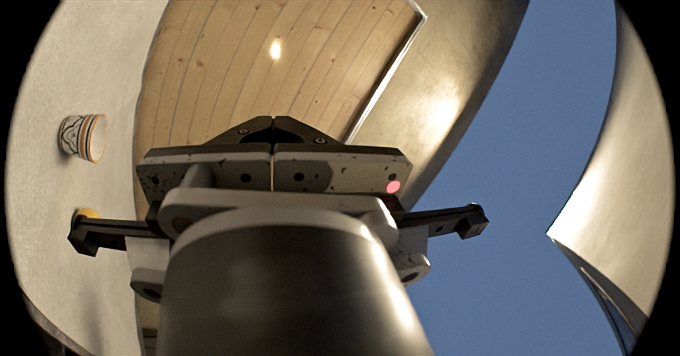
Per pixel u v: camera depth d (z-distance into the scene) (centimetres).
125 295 41.5
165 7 32.9
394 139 149.0
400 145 156.4
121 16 13.9
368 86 100.9
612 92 45.2
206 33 51.4
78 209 17.8
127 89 34.0
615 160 29.6
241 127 9.4
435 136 171.7
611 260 14.2
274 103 84.8
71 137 11.1
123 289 40.8
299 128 10.2
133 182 63.9
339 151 6.3
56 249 8.5
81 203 19.2
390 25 81.3
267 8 56.0
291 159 5.4
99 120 16.8
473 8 97.4
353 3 67.5
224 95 71.3
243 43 61.6
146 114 56.0
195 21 45.9
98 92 18.9
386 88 117.3
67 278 10.0
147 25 28.1
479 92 164.7
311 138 9.2
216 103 71.5
